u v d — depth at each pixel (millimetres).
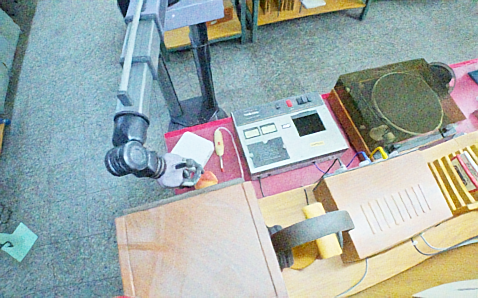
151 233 344
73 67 2449
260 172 929
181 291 312
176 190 991
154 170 621
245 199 361
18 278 1592
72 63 2475
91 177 1926
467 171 609
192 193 376
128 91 651
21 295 1548
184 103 2017
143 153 598
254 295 308
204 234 342
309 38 2519
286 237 419
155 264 327
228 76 2334
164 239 341
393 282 506
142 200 1836
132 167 564
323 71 2325
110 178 1918
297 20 2643
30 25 2840
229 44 2515
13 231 1735
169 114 2164
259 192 978
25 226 1747
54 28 2767
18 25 2853
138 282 317
